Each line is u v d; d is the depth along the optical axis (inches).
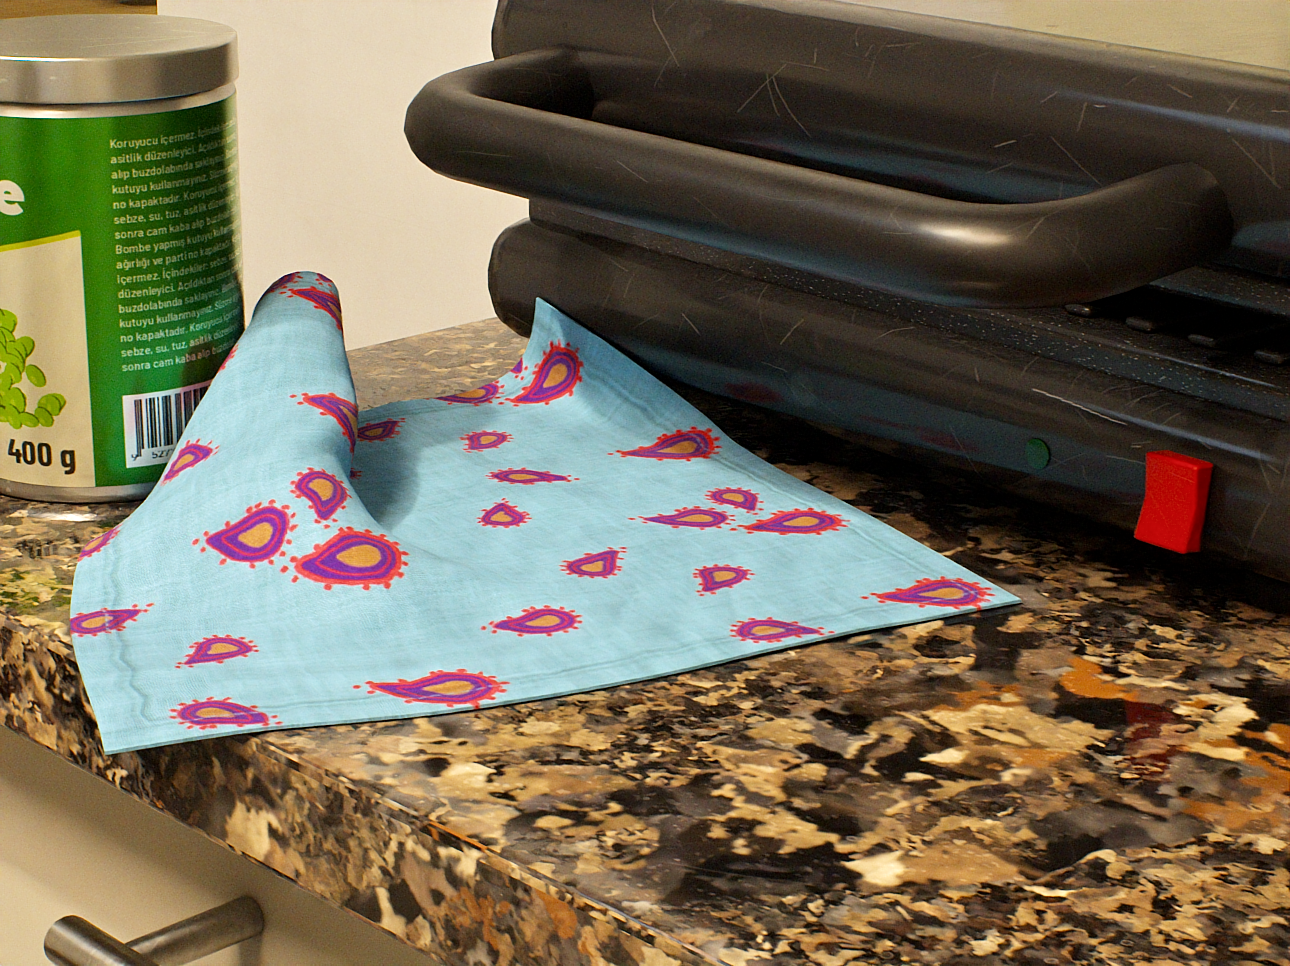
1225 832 18.45
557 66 27.04
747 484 25.79
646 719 20.31
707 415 28.24
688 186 22.62
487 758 19.58
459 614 22.10
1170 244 20.84
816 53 24.71
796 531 24.44
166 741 19.84
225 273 25.46
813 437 27.50
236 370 24.95
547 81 26.90
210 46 24.62
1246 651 21.76
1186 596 23.01
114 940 22.54
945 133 23.49
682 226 22.83
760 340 26.01
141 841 24.64
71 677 21.76
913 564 23.60
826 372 25.32
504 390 28.62
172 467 24.48
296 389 24.60
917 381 24.46
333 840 19.47
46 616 22.33
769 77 25.14
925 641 21.93
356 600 22.12
